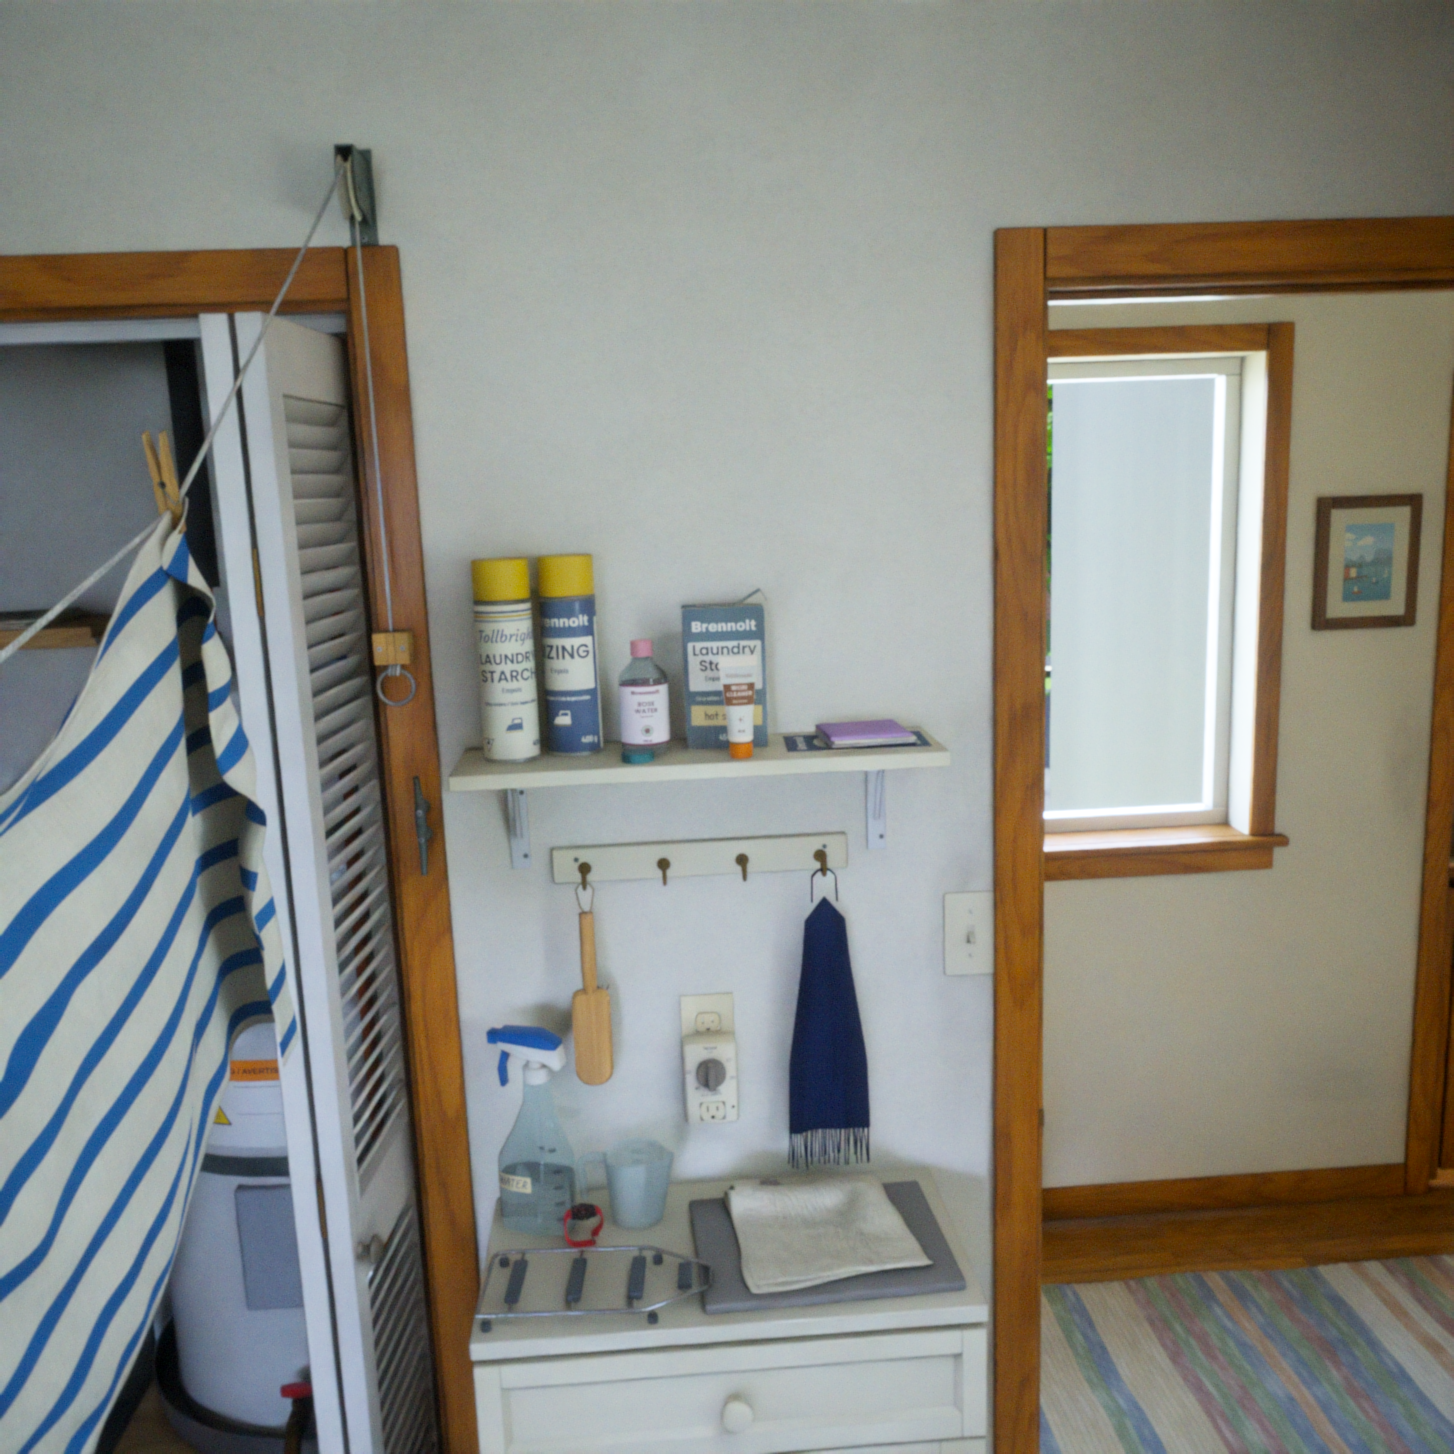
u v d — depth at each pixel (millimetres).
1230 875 3158
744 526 1642
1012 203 1593
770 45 1543
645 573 1645
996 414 1625
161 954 876
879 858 1732
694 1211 1685
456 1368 1809
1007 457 1633
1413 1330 2811
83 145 1514
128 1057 825
